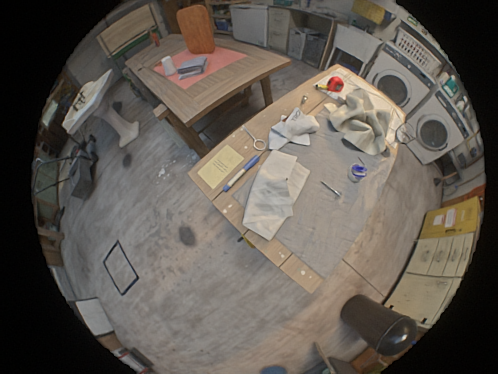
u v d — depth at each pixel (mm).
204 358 682
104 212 1145
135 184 1250
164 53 883
